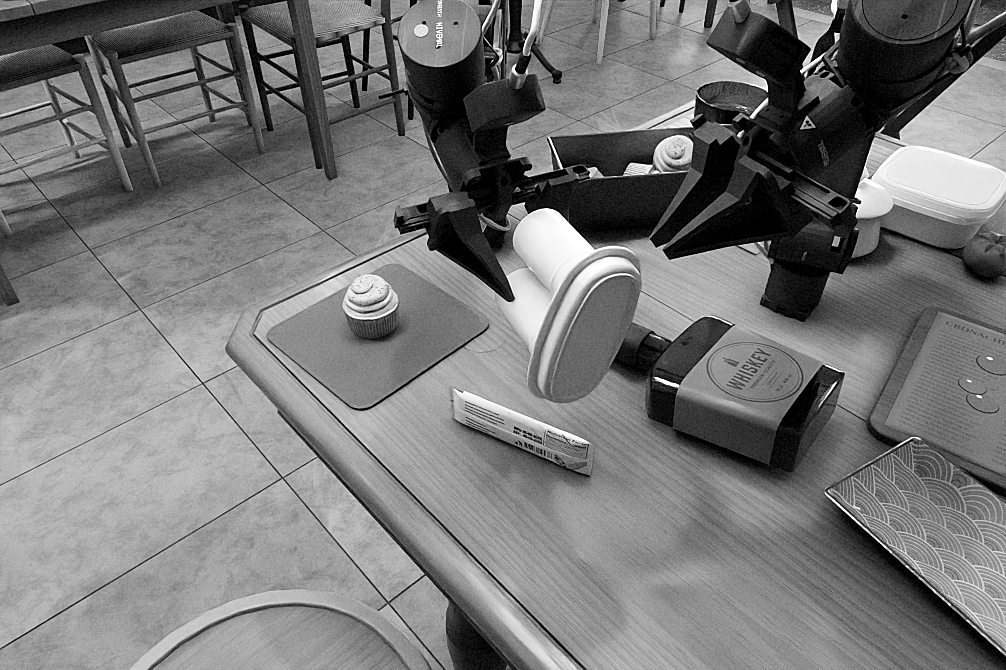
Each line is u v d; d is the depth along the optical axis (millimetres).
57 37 1843
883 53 421
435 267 920
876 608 574
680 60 3454
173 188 2580
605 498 654
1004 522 615
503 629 566
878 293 874
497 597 583
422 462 686
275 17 2555
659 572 598
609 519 637
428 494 658
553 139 995
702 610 573
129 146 2815
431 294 873
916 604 576
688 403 671
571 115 3011
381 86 3245
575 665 544
